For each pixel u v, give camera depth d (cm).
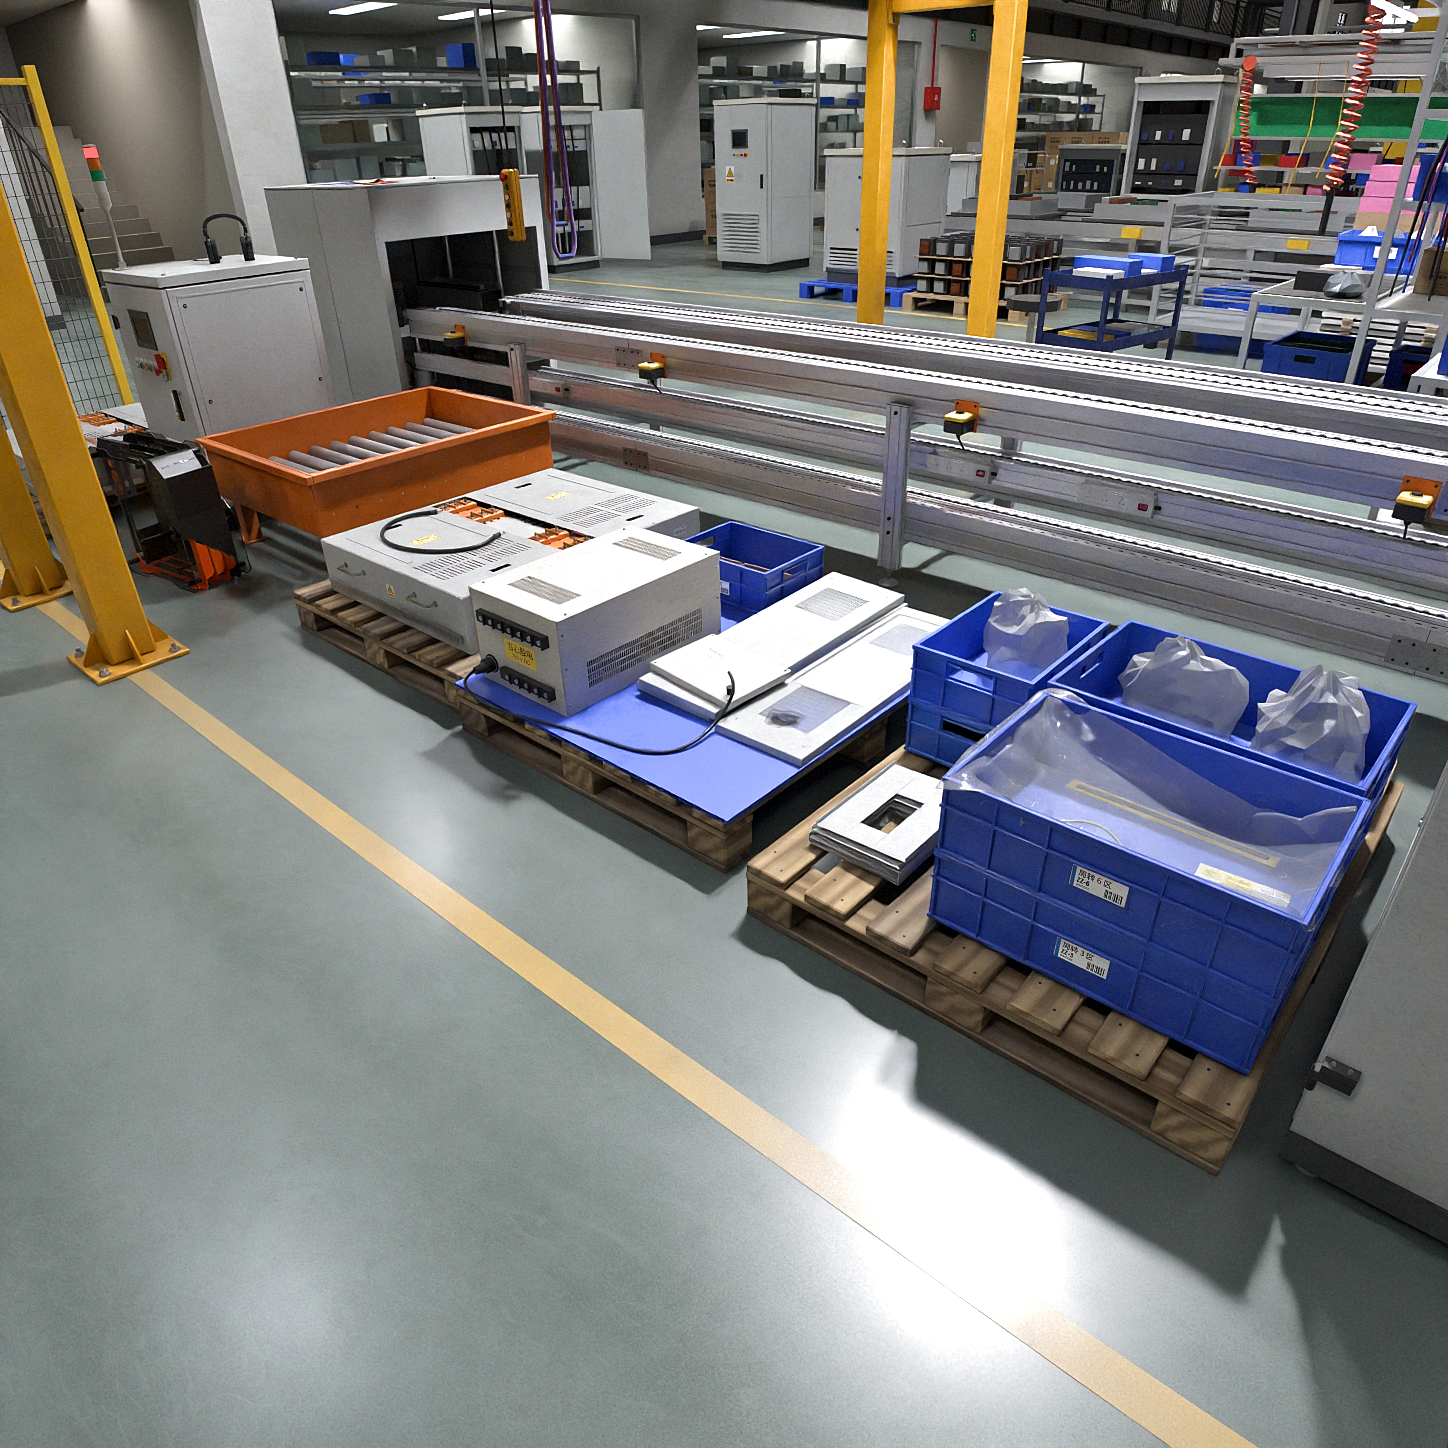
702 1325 138.6
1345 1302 137.9
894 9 617.9
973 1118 167.2
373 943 207.1
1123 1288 141.3
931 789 216.4
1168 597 297.5
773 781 228.9
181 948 206.6
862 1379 131.8
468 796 252.8
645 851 232.0
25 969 201.7
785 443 448.8
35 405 276.6
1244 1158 158.7
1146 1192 154.3
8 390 272.5
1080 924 166.0
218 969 201.2
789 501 381.2
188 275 384.2
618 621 258.1
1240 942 147.0
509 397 617.1
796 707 253.3
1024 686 209.5
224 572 379.5
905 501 345.3
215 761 269.8
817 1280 143.9
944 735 229.5
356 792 255.4
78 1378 132.5
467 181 495.6
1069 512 372.2
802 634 283.9
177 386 404.0
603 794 248.8
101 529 301.2
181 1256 148.1
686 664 265.0
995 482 320.2
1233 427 274.0
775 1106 170.4
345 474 353.5
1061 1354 133.6
